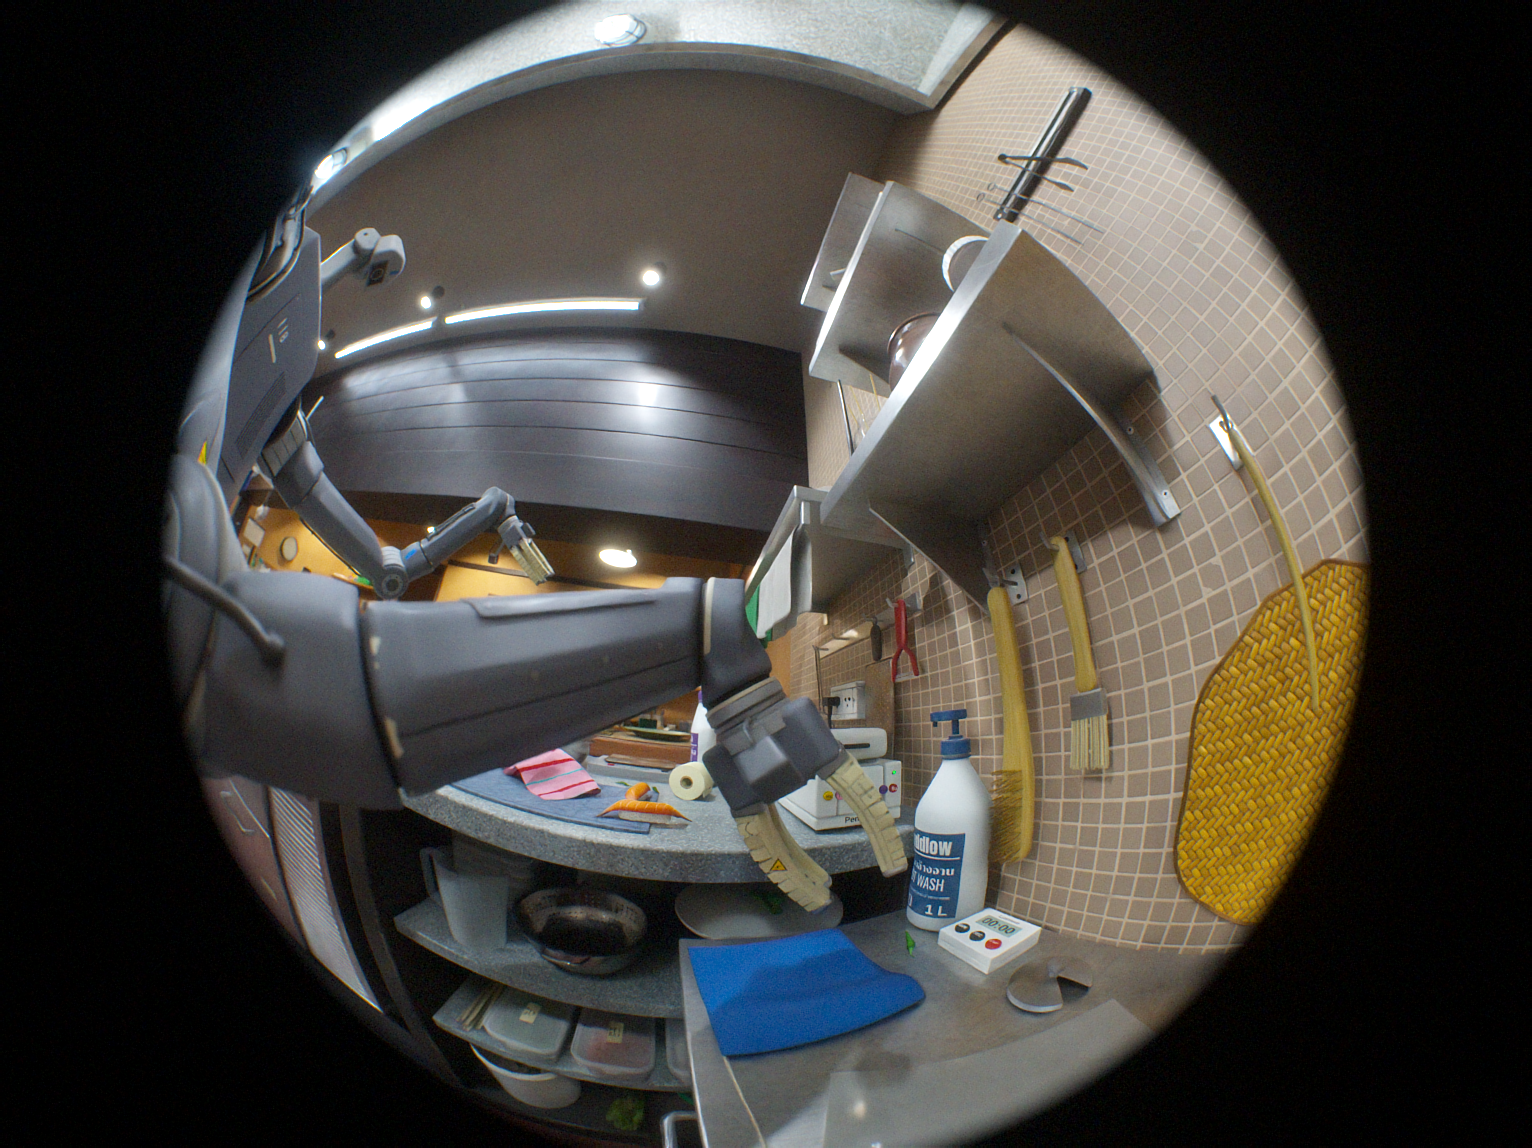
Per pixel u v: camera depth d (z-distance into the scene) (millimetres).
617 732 1033
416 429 899
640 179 691
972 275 150
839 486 375
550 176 562
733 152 623
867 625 663
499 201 574
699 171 694
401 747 58
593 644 143
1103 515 218
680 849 267
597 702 140
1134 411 169
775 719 224
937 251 282
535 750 119
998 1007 62
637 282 1154
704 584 271
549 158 478
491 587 2884
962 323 172
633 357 1278
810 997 120
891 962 159
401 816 239
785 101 402
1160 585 155
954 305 174
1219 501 96
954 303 174
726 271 1141
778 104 417
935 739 416
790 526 557
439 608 94
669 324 1386
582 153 509
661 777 584
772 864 195
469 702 86
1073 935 104
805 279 1170
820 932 221
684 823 352
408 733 62
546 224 775
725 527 1018
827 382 1089
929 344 209
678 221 900
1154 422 150
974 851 220
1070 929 112
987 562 374
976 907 192
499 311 1057
